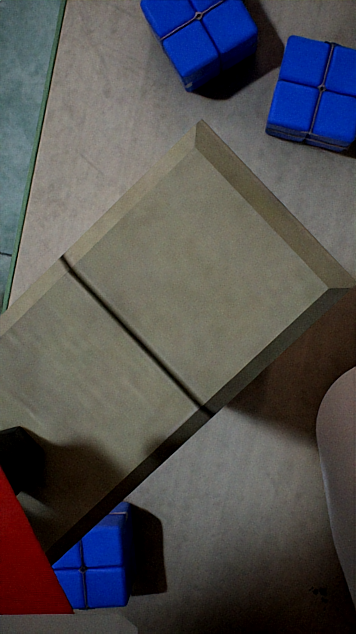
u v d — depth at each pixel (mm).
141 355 163
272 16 401
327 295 160
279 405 417
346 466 300
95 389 164
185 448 423
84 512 166
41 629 68
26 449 159
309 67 363
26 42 1155
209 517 425
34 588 80
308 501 421
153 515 427
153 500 427
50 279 164
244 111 406
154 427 164
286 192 408
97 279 162
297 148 406
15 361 165
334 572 423
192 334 162
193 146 159
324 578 424
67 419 165
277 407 418
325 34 400
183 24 365
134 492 427
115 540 389
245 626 429
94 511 167
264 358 163
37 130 415
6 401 166
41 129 415
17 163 1171
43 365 164
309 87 365
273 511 422
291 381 416
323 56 362
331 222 408
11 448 153
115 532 388
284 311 160
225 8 364
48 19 1150
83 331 163
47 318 164
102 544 389
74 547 391
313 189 407
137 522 428
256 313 160
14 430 162
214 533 426
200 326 161
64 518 167
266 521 423
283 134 391
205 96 407
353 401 343
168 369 163
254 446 420
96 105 411
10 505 99
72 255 164
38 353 164
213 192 159
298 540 423
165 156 162
